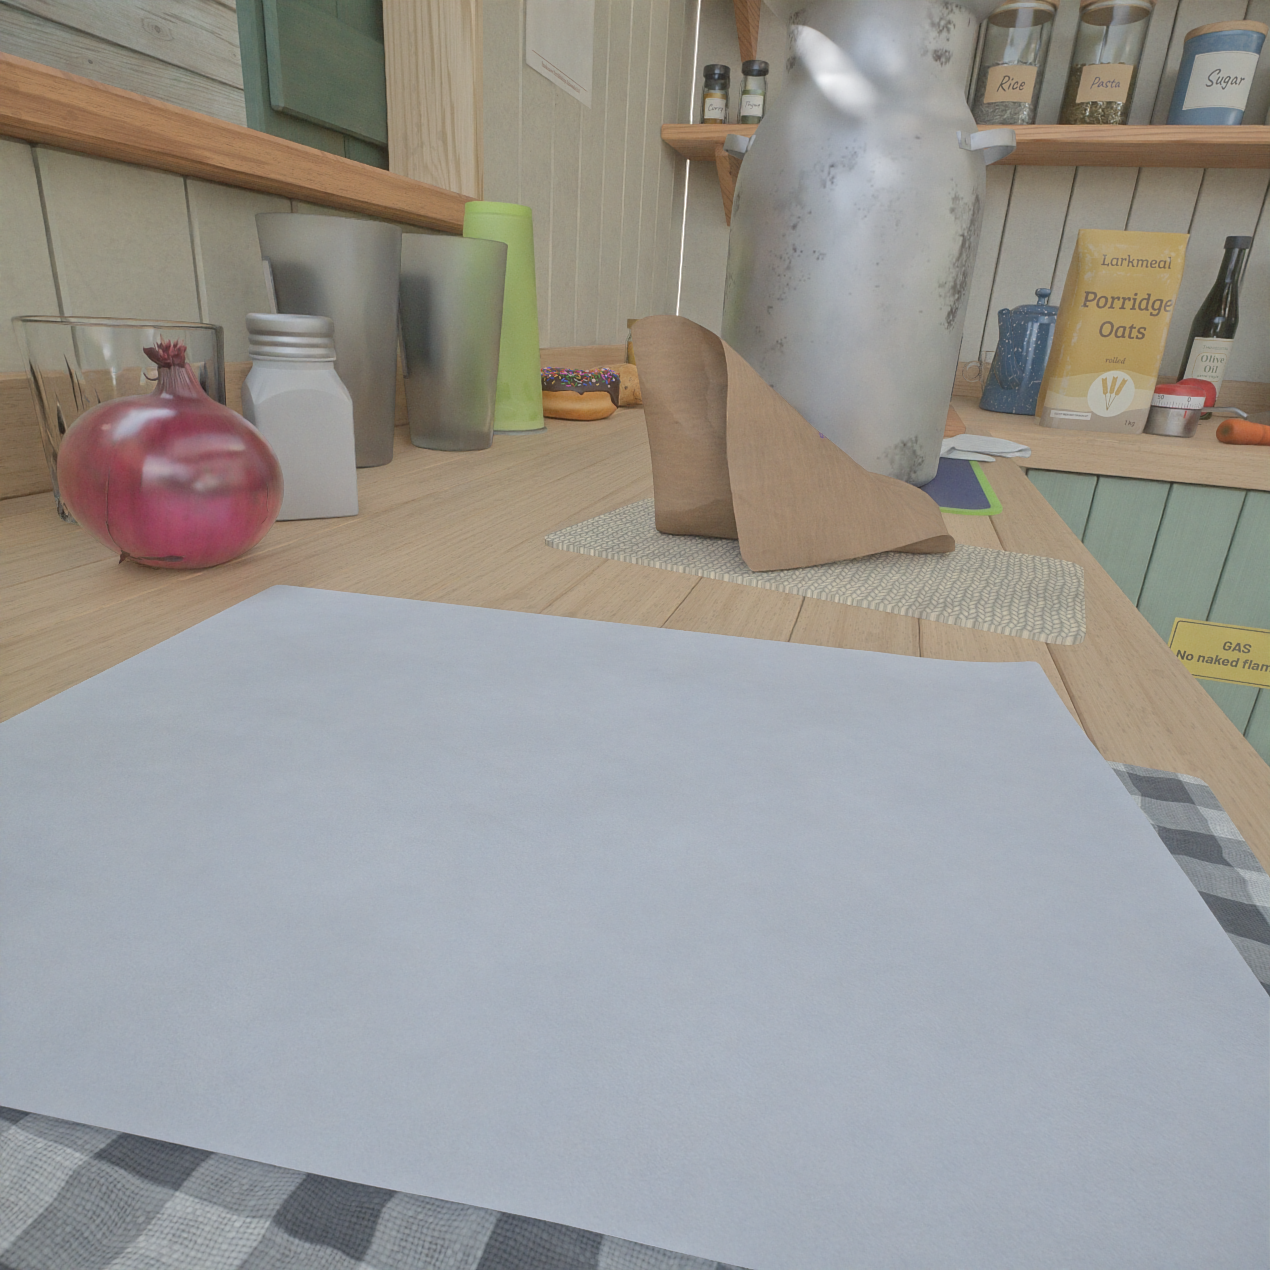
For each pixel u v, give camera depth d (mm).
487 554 384
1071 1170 114
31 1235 99
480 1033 129
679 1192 107
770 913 159
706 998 138
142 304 502
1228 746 242
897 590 358
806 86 514
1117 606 365
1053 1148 117
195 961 140
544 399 856
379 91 832
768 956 149
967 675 279
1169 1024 139
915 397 544
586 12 1039
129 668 247
